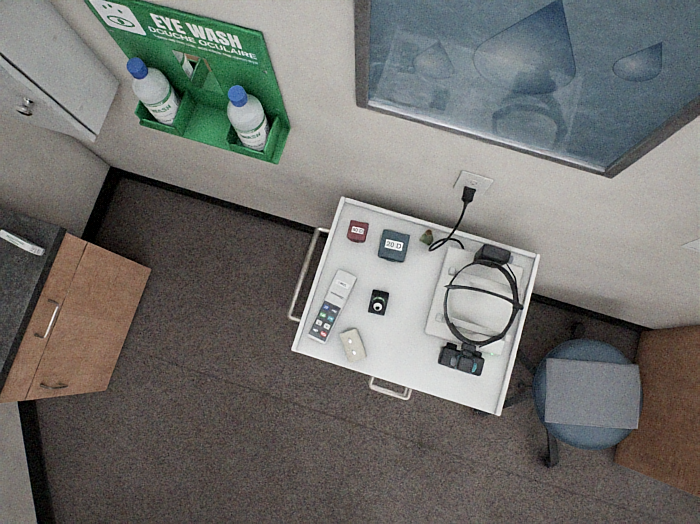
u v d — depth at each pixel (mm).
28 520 1936
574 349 1661
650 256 1300
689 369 1770
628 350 2159
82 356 1812
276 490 2082
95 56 1145
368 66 839
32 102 1054
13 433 1992
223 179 1873
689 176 875
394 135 1084
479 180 1161
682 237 1127
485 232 1532
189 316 2219
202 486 2090
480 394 1317
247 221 2292
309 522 2058
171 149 1700
